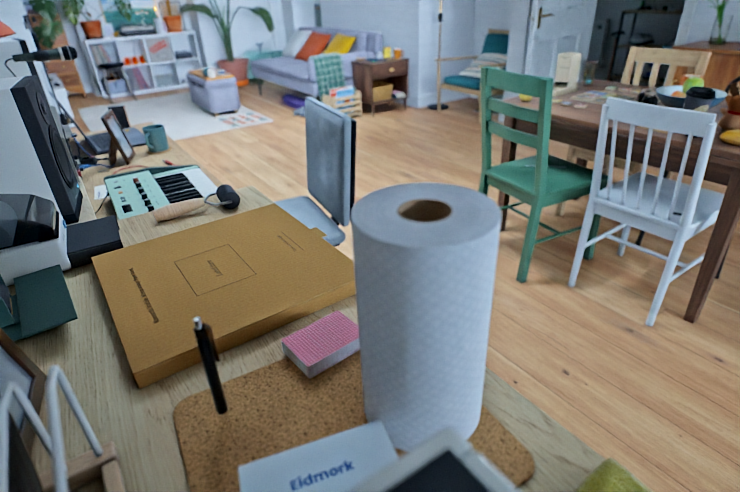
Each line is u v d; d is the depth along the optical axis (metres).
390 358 0.401
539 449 0.452
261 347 0.596
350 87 5.059
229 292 0.663
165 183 1.403
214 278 0.696
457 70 5.556
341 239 1.805
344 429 0.477
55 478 0.277
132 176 1.434
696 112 1.554
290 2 7.172
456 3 5.175
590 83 2.620
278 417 0.494
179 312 0.626
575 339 1.896
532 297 2.154
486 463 0.239
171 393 0.534
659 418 1.547
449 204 0.397
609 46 6.089
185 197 1.290
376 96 5.092
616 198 1.985
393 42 5.445
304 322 0.637
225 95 5.318
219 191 0.978
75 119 5.621
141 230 0.904
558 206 2.844
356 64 5.059
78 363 0.584
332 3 6.237
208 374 0.445
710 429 1.502
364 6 5.687
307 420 0.489
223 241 0.797
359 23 5.878
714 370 1.720
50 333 0.639
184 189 1.370
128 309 0.637
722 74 3.255
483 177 2.365
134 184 1.373
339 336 0.575
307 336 0.578
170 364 0.553
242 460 0.451
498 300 2.145
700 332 1.902
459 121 4.840
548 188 2.107
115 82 6.611
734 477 1.358
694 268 2.307
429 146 4.158
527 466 0.433
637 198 1.861
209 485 0.430
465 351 0.395
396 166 3.745
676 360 1.772
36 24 6.197
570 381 1.702
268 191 3.398
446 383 0.405
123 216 1.180
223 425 0.488
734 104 1.756
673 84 3.527
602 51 6.121
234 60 7.032
